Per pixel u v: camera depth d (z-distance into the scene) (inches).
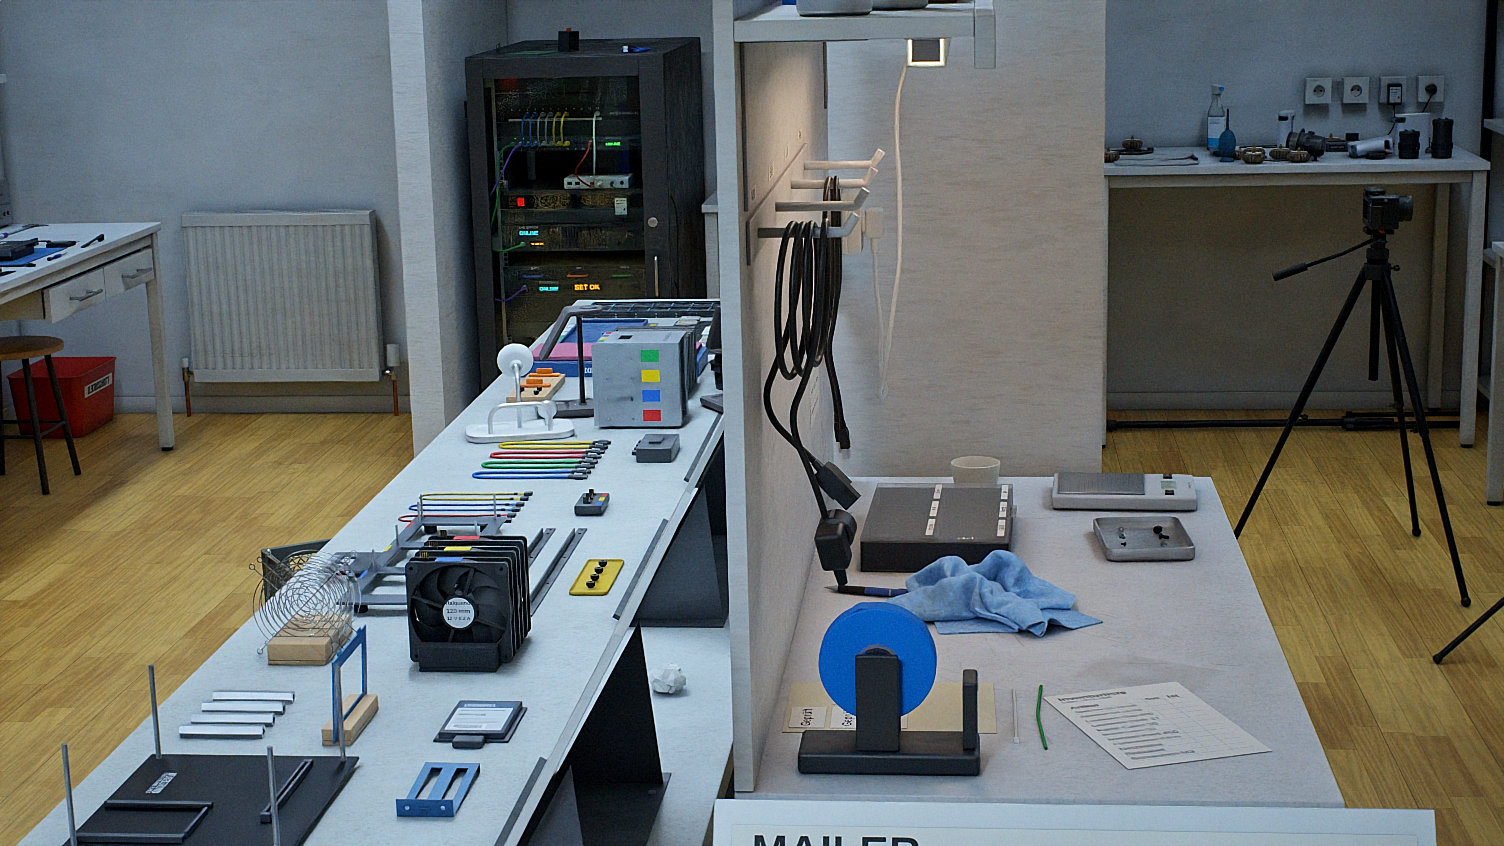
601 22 302.01
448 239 269.14
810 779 82.92
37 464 290.83
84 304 267.77
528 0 302.35
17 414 305.03
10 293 248.06
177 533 255.67
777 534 91.77
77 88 311.17
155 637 218.13
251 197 312.07
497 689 99.51
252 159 310.88
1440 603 218.29
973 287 126.45
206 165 311.72
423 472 139.38
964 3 85.04
